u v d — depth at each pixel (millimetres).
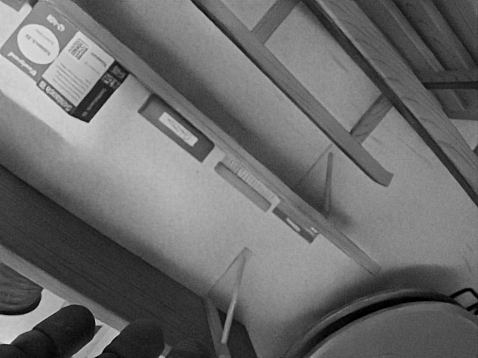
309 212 551
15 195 563
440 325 772
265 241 778
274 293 810
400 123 798
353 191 805
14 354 86
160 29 637
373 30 353
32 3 578
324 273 832
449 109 703
